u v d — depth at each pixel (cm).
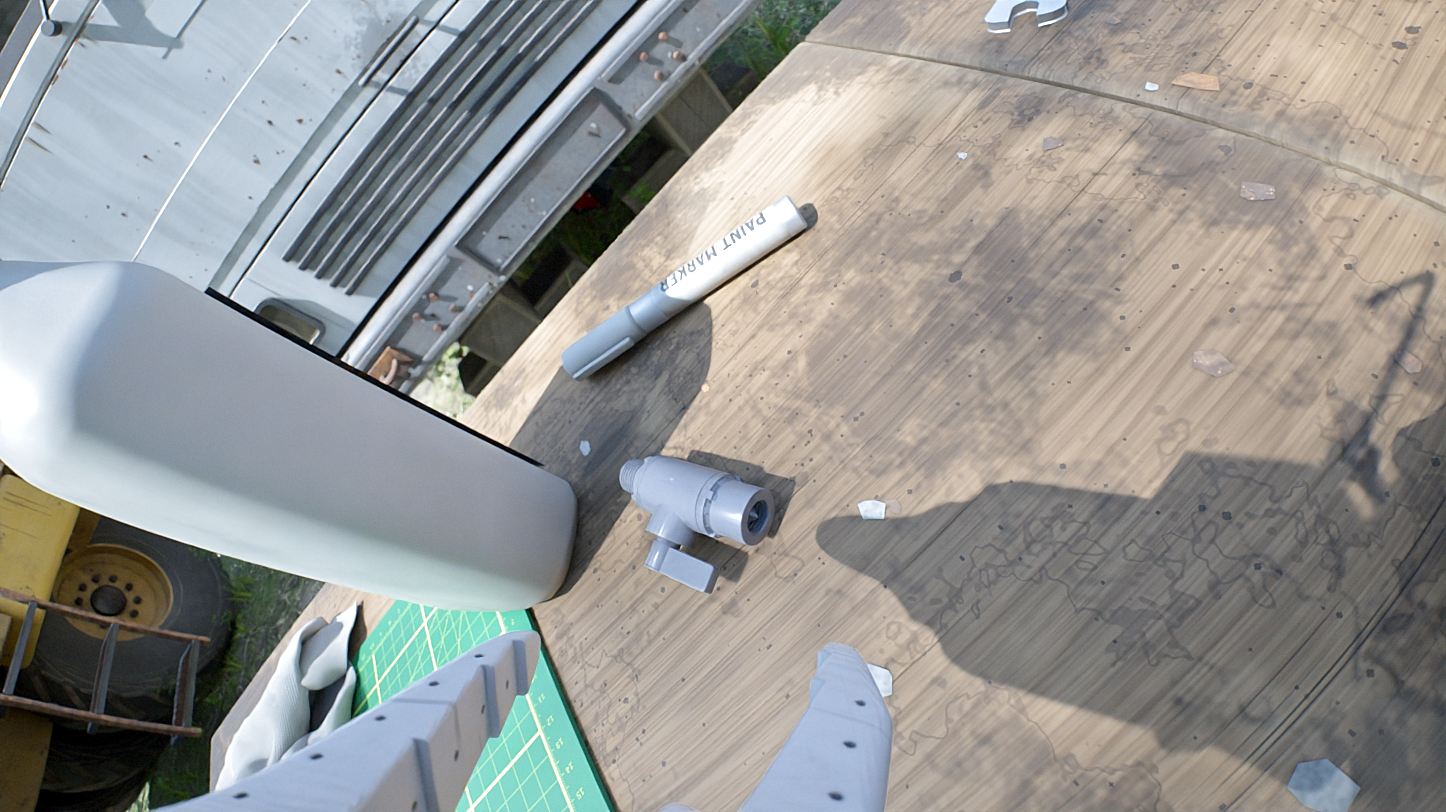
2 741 153.1
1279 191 13.3
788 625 16.3
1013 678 12.4
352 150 112.0
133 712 199.2
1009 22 22.0
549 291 175.6
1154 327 14.0
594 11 121.1
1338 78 13.3
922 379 17.4
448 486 17.7
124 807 241.7
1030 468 14.4
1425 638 8.0
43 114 74.8
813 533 17.2
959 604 13.9
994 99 20.9
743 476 19.7
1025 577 13.3
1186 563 11.4
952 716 12.8
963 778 12.0
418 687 7.5
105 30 74.9
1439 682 7.5
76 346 9.8
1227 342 12.8
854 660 8.9
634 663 18.7
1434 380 9.6
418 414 17.8
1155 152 16.1
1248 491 11.3
